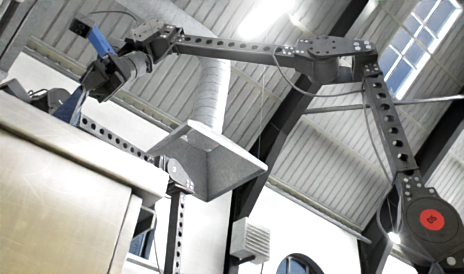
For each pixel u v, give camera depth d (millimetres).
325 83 856
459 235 531
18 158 472
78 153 514
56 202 477
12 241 428
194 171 5118
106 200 520
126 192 545
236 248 6766
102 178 531
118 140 1062
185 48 939
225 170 5008
